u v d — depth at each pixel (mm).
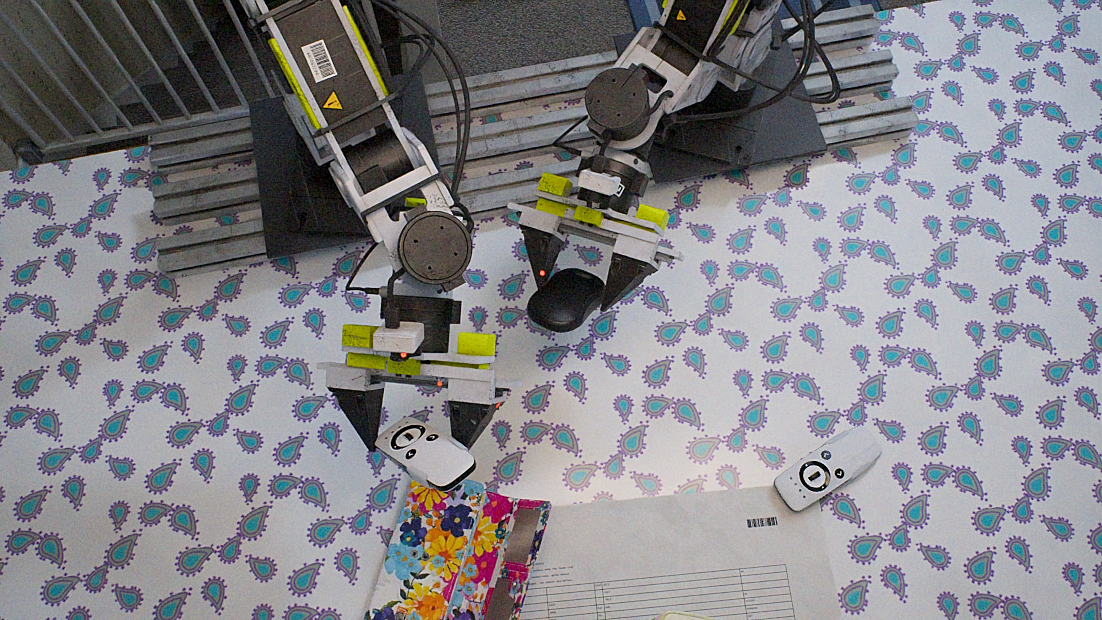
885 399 1130
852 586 1052
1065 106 1278
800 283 1184
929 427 1117
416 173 824
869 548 1067
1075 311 1171
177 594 1047
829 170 1242
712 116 943
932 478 1095
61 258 1194
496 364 1145
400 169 853
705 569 1058
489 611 1019
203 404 1126
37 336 1157
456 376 848
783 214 1218
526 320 1165
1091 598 1047
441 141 1210
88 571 1056
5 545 1066
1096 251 1200
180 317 1166
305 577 1054
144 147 1253
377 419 908
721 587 1051
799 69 883
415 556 1035
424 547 1040
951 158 1249
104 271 1188
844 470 1078
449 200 830
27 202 1223
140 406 1125
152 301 1173
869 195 1229
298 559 1061
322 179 1156
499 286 1182
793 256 1197
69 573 1055
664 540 1069
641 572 1056
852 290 1180
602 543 1068
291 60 805
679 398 1130
